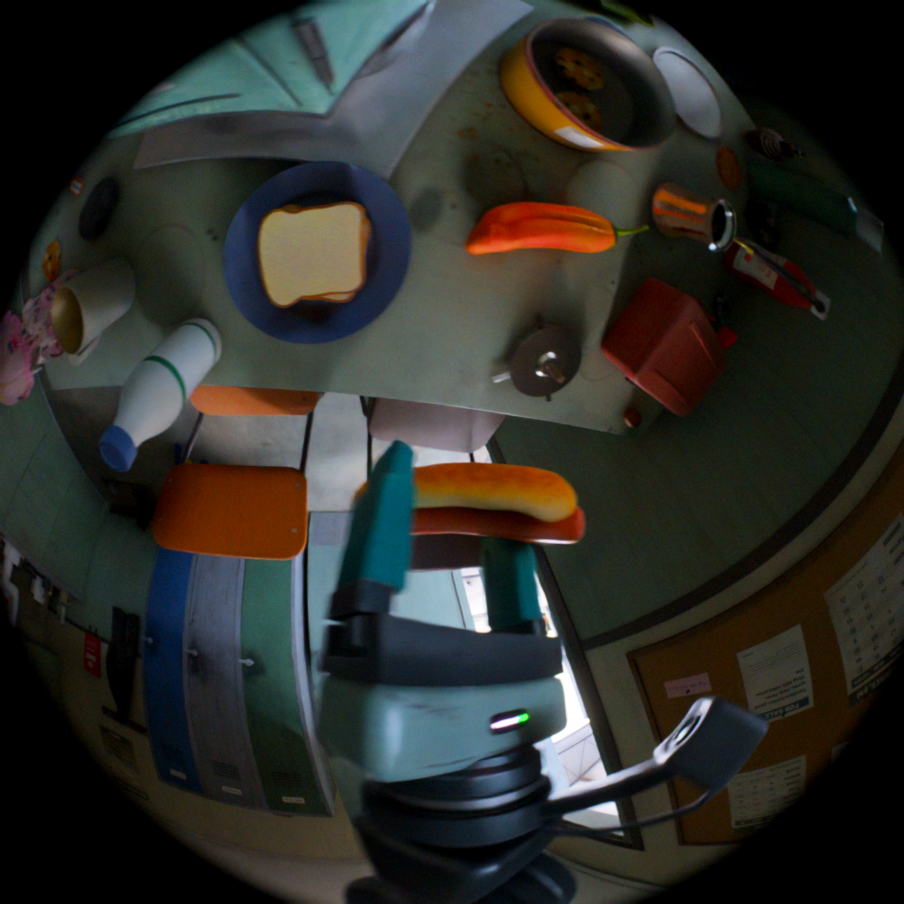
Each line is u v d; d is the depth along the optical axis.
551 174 0.177
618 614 0.580
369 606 0.070
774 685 0.152
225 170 0.091
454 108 0.112
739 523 0.348
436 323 0.293
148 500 1.136
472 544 0.688
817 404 0.199
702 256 0.253
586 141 0.123
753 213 0.155
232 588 0.956
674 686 0.361
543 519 0.117
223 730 0.457
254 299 0.198
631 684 0.475
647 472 0.569
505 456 1.159
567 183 0.185
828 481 0.177
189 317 0.184
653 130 0.094
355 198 0.163
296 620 1.033
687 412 0.402
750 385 0.333
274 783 0.377
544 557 0.876
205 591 0.869
